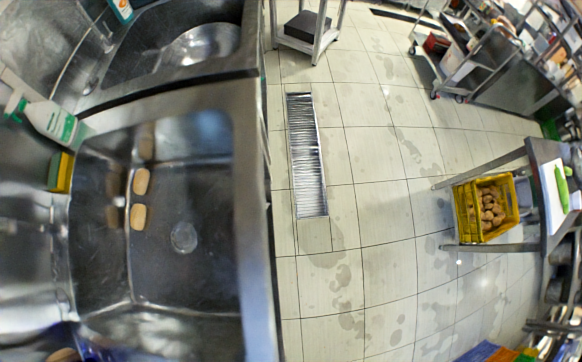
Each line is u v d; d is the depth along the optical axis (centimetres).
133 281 55.7
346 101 140.4
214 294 56.1
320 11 99.2
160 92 47.6
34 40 17.4
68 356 17.2
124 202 61.2
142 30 63.3
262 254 33.6
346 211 120.5
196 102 41.4
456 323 96.0
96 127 40.7
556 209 32.8
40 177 30.9
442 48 128.2
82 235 38.7
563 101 75.0
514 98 111.3
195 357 29.8
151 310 51.3
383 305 104.7
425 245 113.9
